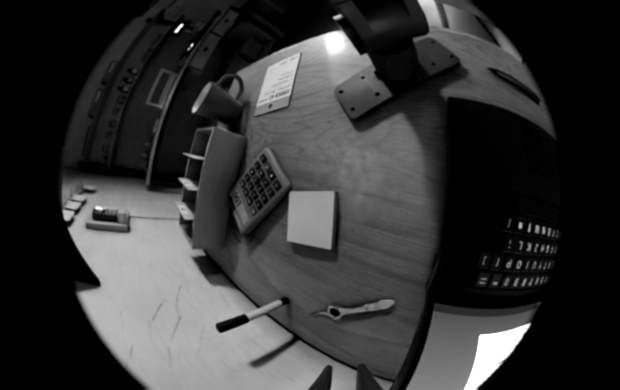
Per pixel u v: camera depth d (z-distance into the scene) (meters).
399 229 0.182
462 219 0.130
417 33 0.081
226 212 0.375
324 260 0.234
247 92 0.399
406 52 0.122
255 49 1.385
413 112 0.178
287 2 1.140
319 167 0.251
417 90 0.173
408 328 0.155
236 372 0.143
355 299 0.202
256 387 0.125
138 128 1.052
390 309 0.174
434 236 0.158
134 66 0.686
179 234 0.532
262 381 0.140
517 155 0.085
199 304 0.264
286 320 0.264
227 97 0.346
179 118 1.436
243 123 0.385
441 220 0.155
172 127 1.402
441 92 0.154
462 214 0.130
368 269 0.198
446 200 0.154
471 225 0.123
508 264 0.084
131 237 0.350
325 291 0.228
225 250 0.387
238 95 0.379
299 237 0.248
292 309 0.258
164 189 1.128
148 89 0.981
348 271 0.212
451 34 0.119
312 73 0.275
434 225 0.159
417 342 0.085
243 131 0.380
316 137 0.258
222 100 0.335
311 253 0.247
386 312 0.176
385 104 0.197
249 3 0.959
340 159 0.232
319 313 0.222
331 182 0.238
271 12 1.173
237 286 0.376
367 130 0.212
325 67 0.259
